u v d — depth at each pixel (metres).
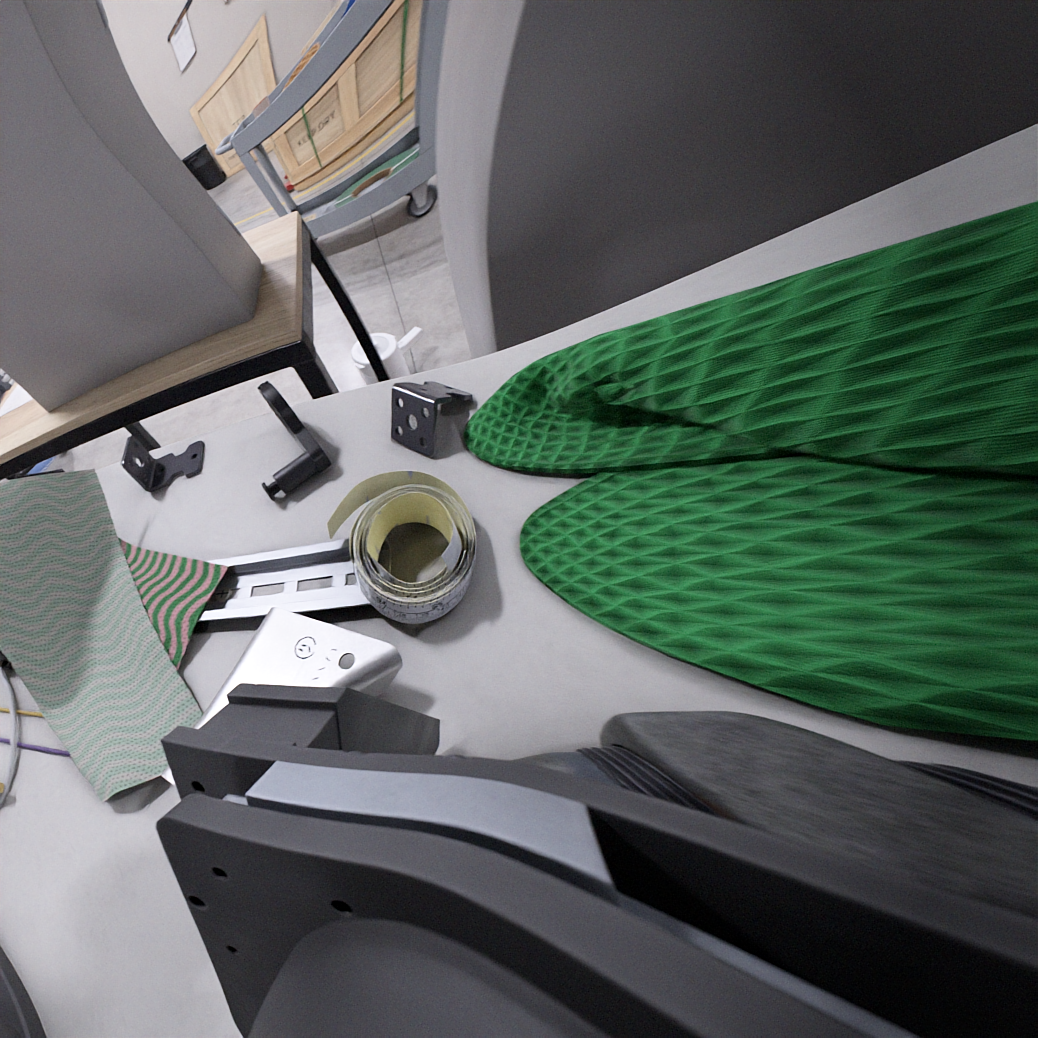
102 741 0.239
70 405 0.814
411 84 2.631
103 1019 0.150
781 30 0.323
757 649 0.104
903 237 0.146
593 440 0.149
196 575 0.266
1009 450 0.105
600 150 0.353
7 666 0.340
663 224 0.378
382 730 0.095
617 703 0.112
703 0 0.317
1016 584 0.100
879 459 0.113
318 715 0.081
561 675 0.122
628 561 0.125
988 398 0.107
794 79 0.335
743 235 0.381
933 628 0.098
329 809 0.052
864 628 0.101
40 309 0.677
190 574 0.269
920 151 0.356
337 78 2.674
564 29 0.322
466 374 0.213
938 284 0.112
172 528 0.317
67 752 0.261
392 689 0.168
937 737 0.096
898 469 0.115
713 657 0.106
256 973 0.063
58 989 0.169
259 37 4.530
